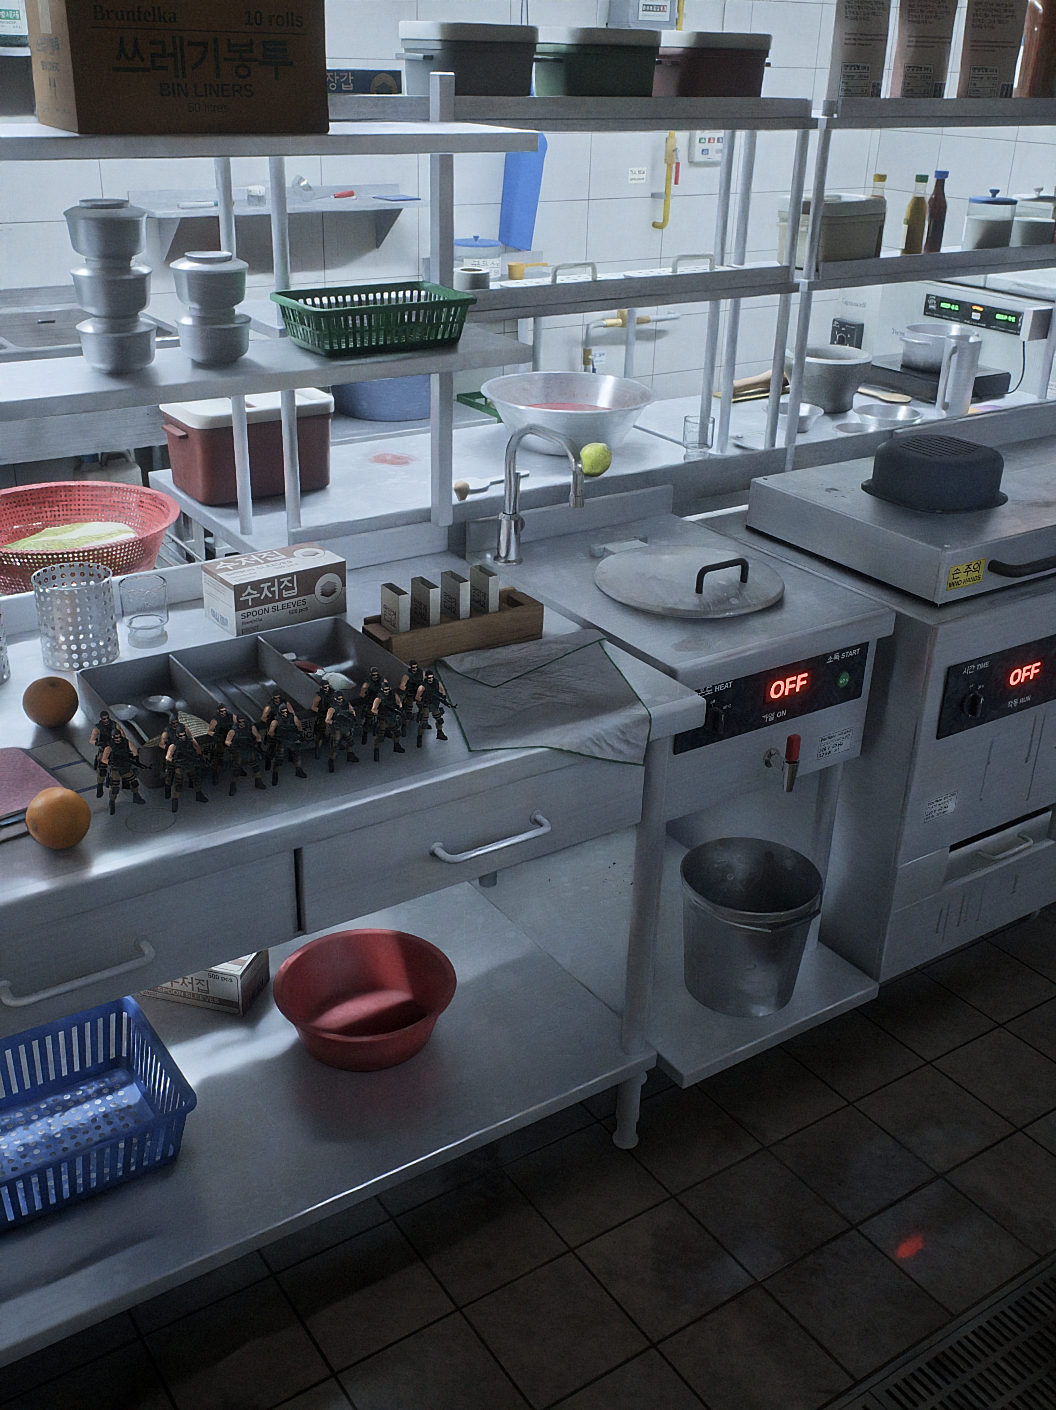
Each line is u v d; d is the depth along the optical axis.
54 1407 1.883
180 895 1.617
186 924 1.637
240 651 2.003
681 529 2.681
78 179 4.540
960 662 2.360
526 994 2.399
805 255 2.833
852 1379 1.958
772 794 2.738
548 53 2.463
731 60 2.598
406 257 5.306
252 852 1.637
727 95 2.626
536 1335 2.007
